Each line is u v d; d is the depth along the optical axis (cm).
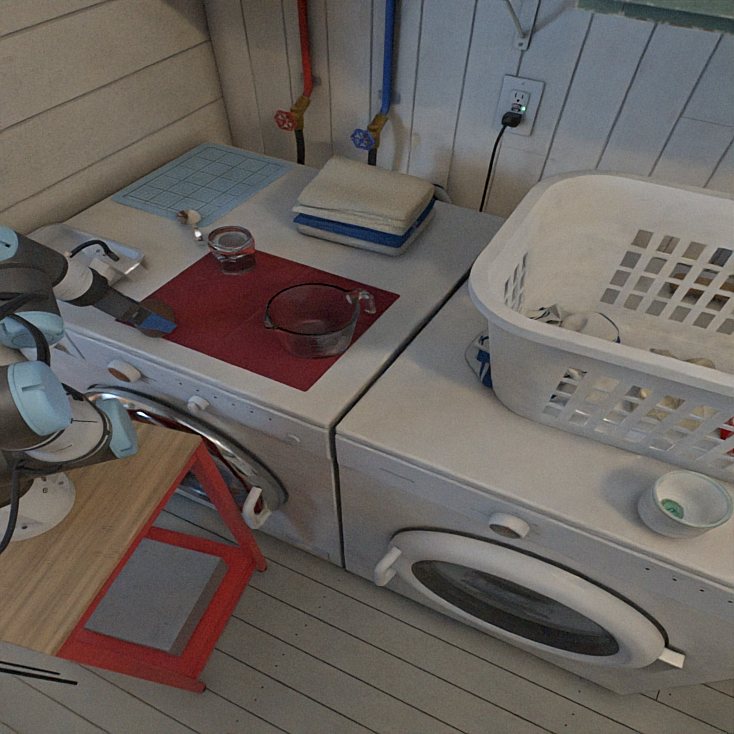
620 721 136.9
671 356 88.4
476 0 97.7
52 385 50.2
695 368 58.4
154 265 106.6
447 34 104.0
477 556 92.6
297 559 160.8
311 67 121.1
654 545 73.2
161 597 130.1
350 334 88.9
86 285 75.4
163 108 125.1
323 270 106.5
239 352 93.0
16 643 70.4
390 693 139.8
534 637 117.5
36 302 63.3
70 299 76.0
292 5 112.0
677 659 96.4
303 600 153.7
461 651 146.2
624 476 79.6
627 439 79.1
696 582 73.9
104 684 140.0
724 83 92.0
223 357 92.2
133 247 105.8
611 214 85.5
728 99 93.5
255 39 121.4
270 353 93.0
